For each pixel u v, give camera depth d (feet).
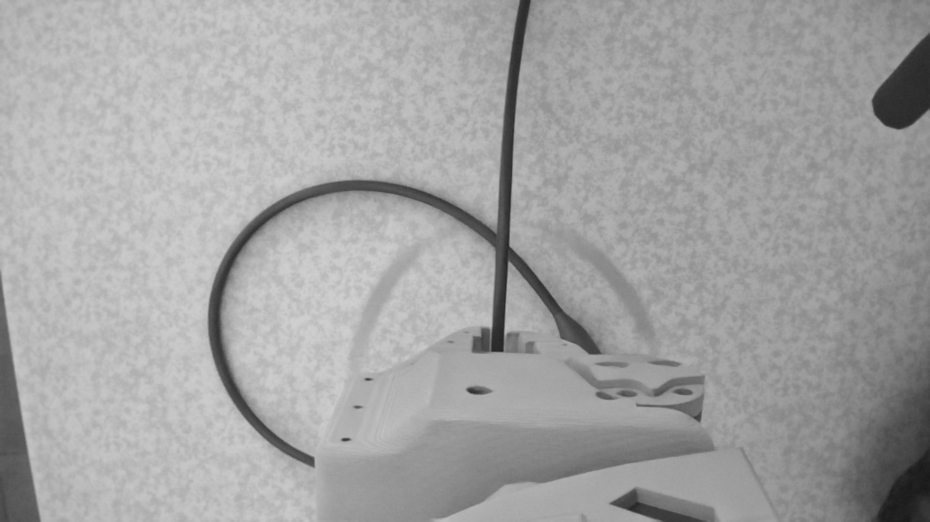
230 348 0.926
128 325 0.932
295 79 0.899
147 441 0.941
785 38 0.864
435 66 0.889
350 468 0.454
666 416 0.446
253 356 0.925
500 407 0.449
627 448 0.446
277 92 0.902
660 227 0.888
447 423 0.446
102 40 0.909
